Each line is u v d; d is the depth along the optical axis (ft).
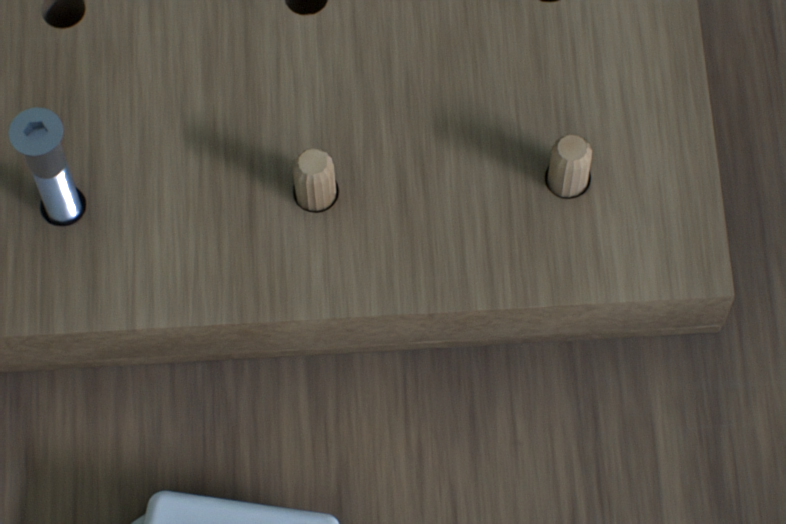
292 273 1.406
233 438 1.436
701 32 1.549
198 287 1.403
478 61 1.464
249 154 1.439
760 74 1.535
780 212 1.495
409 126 1.446
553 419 1.439
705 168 1.432
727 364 1.453
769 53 1.542
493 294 1.399
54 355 1.429
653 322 1.434
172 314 1.396
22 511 1.419
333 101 1.454
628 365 1.453
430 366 1.454
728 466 1.426
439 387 1.448
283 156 1.438
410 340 1.440
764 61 1.539
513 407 1.443
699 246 1.411
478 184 1.429
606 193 1.426
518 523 1.412
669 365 1.453
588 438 1.434
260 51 1.469
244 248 1.414
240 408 1.444
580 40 1.469
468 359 1.456
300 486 1.423
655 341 1.459
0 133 1.447
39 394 1.449
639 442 1.432
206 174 1.434
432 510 1.416
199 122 1.449
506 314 1.405
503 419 1.439
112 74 1.463
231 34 1.474
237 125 1.448
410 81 1.459
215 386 1.450
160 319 1.395
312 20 1.477
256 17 1.479
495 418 1.440
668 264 1.406
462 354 1.457
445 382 1.450
